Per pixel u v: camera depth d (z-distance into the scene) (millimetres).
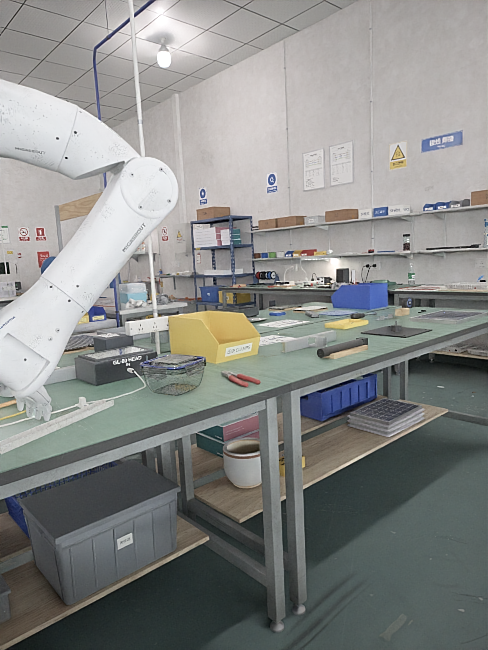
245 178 6520
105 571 1412
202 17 5088
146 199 674
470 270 4445
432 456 2627
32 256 8946
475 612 1493
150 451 1943
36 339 630
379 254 5136
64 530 1327
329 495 2261
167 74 6585
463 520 1998
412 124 4668
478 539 1863
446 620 1467
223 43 5727
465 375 4239
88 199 3893
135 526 1462
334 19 5155
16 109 585
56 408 1221
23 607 1354
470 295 3742
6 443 974
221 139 6776
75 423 1096
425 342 1863
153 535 1509
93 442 973
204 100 6936
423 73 4521
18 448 961
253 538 1656
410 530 1946
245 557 1554
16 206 8693
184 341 1770
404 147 4759
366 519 2043
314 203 5697
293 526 1476
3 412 1210
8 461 899
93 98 7386
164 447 1842
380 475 2436
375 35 4829
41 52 5714
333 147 5381
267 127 6092
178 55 5995
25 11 4787
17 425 1103
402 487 2302
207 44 5732
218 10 4962
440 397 3653
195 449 2421
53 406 1240
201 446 2422
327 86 5337
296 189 5874
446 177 4493
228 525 1747
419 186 4701
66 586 1335
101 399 1281
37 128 599
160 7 4842
